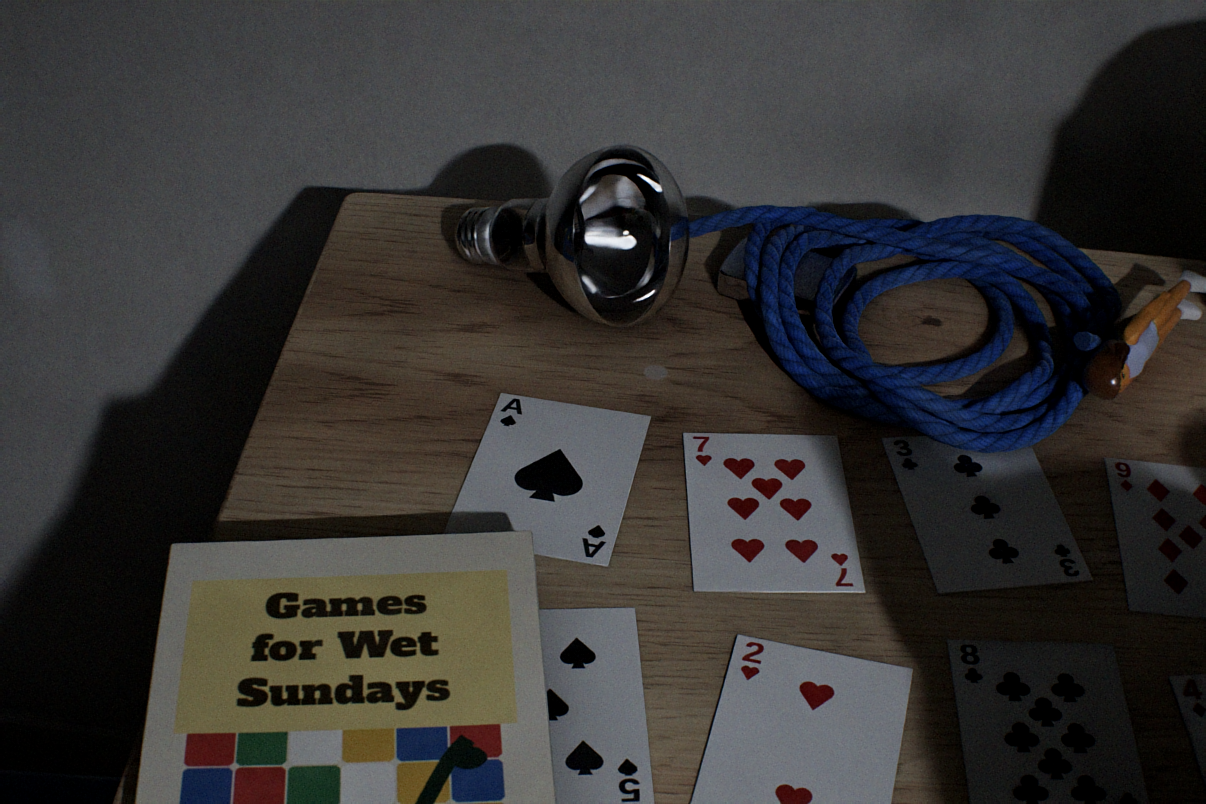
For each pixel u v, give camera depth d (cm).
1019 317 68.6
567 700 50.5
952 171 88.5
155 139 91.6
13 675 128.0
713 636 53.1
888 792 47.7
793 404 63.2
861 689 51.2
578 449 60.4
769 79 85.8
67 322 101.6
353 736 46.3
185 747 45.6
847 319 66.5
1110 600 54.7
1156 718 50.3
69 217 95.9
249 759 45.4
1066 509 58.6
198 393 104.7
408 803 44.4
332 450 60.0
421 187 92.5
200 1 85.3
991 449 60.5
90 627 122.4
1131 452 61.4
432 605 50.7
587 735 49.4
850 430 62.0
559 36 85.2
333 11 85.2
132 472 110.3
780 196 90.7
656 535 56.9
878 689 51.2
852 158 88.6
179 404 105.5
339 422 61.4
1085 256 70.8
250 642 49.1
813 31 83.6
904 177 89.1
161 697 47.1
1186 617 54.1
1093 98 84.4
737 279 68.0
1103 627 53.7
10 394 106.4
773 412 62.7
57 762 133.7
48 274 99.1
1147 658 52.5
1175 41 81.4
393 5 84.7
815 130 87.7
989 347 65.3
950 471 60.0
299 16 85.6
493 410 62.3
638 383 63.9
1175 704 50.8
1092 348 62.2
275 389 62.9
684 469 59.8
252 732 46.2
